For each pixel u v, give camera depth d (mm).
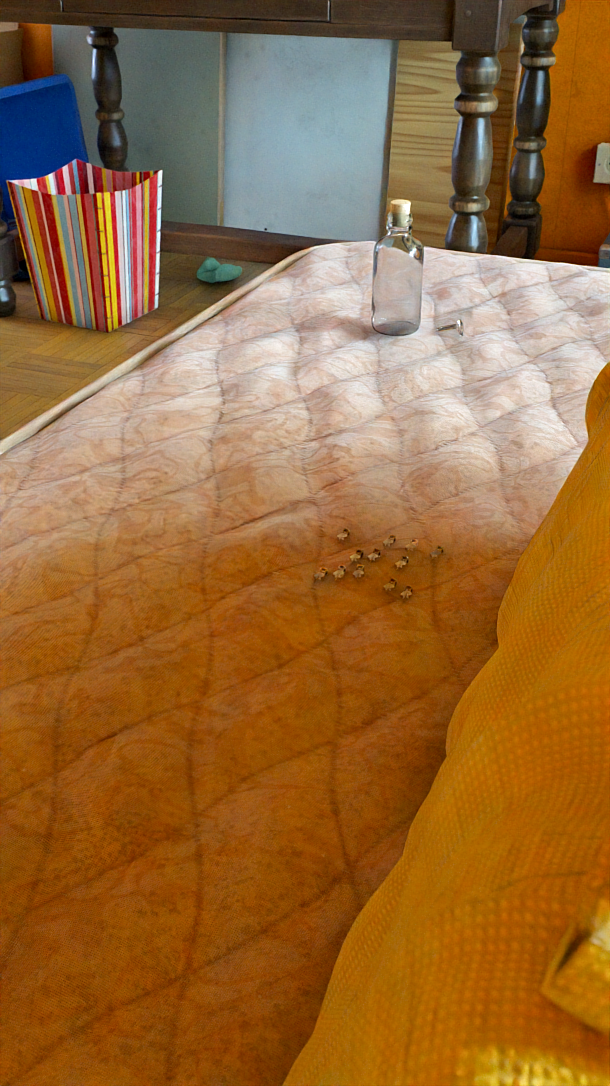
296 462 721
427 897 210
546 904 158
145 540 633
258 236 2510
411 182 2673
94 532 644
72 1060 358
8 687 524
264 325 932
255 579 603
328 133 2736
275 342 893
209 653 545
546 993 142
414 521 659
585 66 2485
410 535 639
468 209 2012
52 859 432
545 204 2659
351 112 2694
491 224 2628
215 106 2809
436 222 2681
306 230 2849
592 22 2440
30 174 2972
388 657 534
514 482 697
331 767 477
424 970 158
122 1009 377
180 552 624
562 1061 135
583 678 199
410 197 2687
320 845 437
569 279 1030
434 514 661
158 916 405
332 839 441
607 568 256
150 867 427
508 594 502
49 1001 376
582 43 2467
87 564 616
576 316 953
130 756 476
